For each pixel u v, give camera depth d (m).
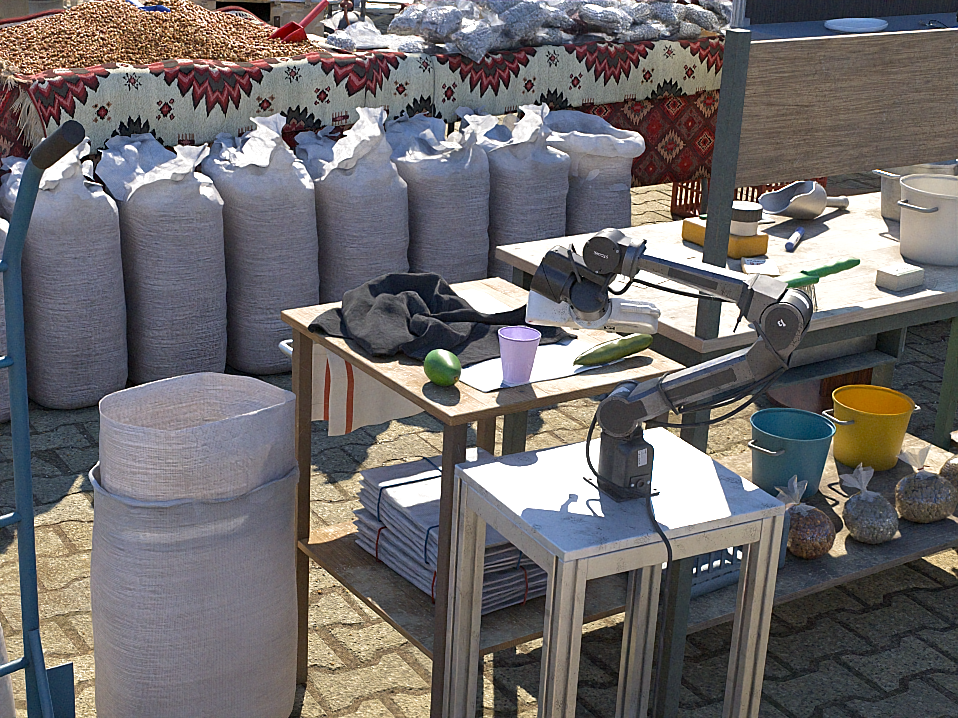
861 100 2.754
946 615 3.519
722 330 2.772
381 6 9.308
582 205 5.183
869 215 3.575
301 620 3.073
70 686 2.662
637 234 3.328
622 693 2.760
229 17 5.279
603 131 5.382
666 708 3.009
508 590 2.777
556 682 2.254
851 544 3.330
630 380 2.378
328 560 2.937
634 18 5.662
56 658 3.164
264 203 4.470
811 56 2.652
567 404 4.588
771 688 3.197
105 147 4.604
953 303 3.124
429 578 2.807
